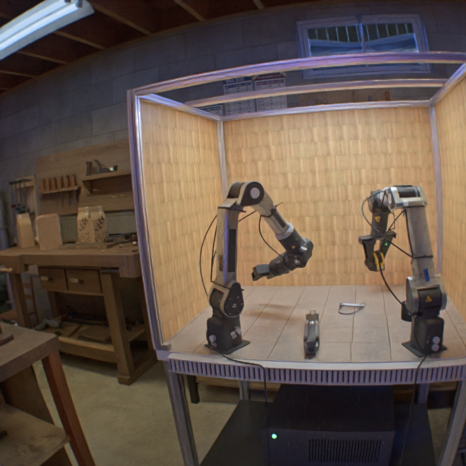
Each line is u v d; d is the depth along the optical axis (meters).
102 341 2.291
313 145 1.393
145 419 1.806
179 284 1.144
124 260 1.957
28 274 3.100
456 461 1.161
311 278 1.473
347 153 1.358
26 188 2.925
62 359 2.541
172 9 2.401
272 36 2.123
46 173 2.821
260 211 1.020
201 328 1.129
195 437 1.645
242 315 1.218
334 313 1.154
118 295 2.163
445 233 1.219
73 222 2.812
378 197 1.139
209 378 1.975
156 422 1.779
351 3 1.930
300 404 1.233
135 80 2.459
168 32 2.332
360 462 1.033
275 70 0.785
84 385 2.163
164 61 2.370
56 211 2.837
